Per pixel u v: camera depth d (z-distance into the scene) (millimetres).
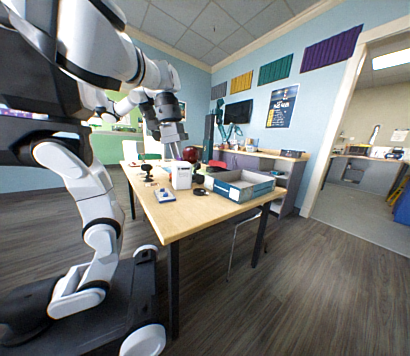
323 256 1347
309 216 2104
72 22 192
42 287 601
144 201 622
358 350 729
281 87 2134
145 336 585
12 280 940
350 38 1482
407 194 2008
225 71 3007
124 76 264
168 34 2302
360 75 3121
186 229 452
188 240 1428
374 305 948
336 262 1286
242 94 2727
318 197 2954
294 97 1996
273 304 910
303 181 2052
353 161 4070
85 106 467
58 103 396
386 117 3511
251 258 1262
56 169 448
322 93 1753
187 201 653
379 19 1342
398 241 1663
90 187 510
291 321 829
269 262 1233
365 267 1254
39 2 181
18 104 375
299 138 2024
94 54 217
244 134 2810
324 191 3399
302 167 1922
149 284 798
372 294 1021
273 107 2257
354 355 710
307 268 1200
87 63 220
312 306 915
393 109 3412
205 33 2221
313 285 1056
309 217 2080
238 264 1190
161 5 1803
